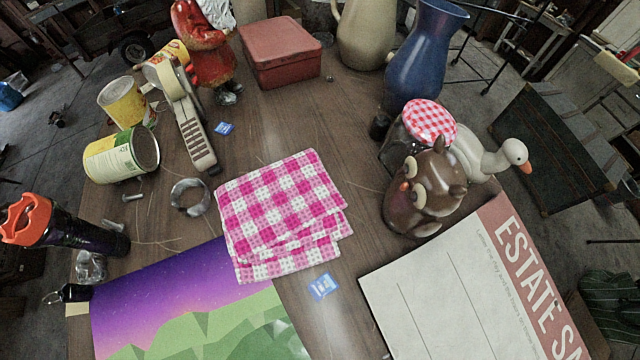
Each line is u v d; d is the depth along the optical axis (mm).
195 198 270
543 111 884
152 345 166
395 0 292
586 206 1049
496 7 1792
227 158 304
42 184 988
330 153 313
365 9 299
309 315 206
